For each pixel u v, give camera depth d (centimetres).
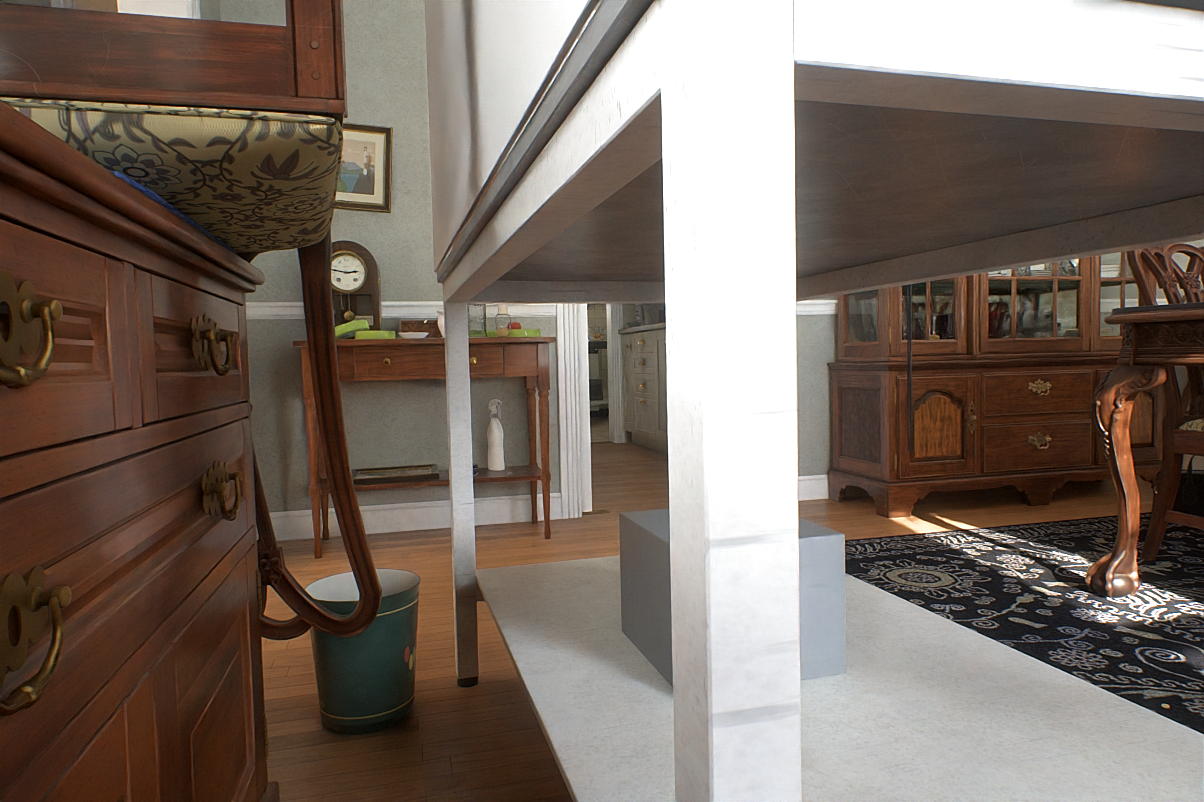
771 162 32.1
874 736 88.4
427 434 312.2
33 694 35.8
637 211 87.2
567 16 44.7
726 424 32.1
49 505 42.1
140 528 58.0
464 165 98.4
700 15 31.0
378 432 307.2
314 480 267.4
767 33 31.8
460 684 159.9
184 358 71.2
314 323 102.6
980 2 34.7
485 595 145.3
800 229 102.4
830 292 155.9
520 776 124.9
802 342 353.6
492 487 319.9
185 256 66.7
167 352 65.3
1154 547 239.5
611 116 42.6
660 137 42.8
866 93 36.4
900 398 312.9
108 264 51.8
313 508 268.0
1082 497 347.7
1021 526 291.2
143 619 56.1
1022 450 329.5
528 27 55.8
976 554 252.6
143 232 55.8
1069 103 38.7
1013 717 92.2
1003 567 236.8
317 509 268.3
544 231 72.9
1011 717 92.2
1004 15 35.1
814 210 89.1
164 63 59.6
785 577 33.2
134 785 53.1
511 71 63.1
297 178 68.3
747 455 32.4
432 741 137.2
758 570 32.8
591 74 45.0
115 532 53.6
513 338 279.0
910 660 109.9
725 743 32.7
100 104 58.1
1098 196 85.0
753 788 33.2
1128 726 89.5
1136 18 37.2
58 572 44.6
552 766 127.8
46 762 40.9
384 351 271.1
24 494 39.8
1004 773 80.1
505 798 118.8
